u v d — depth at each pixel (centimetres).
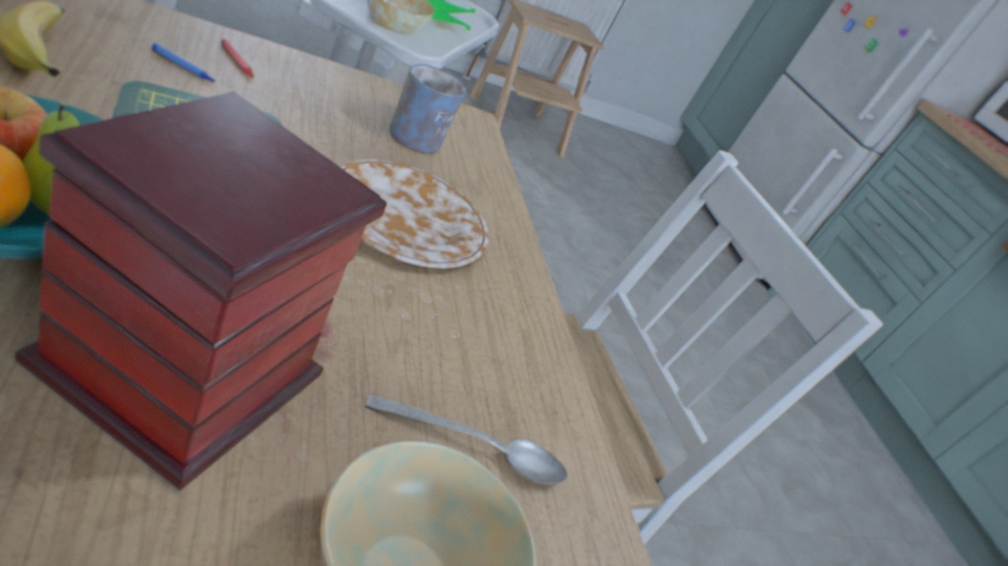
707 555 167.6
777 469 204.1
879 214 250.1
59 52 81.3
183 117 47.0
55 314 47.6
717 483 188.5
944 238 226.5
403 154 96.9
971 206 219.8
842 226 262.5
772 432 217.1
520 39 279.4
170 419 47.2
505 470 62.4
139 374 46.5
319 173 48.8
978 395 206.5
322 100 98.8
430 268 80.0
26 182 56.8
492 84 336.5
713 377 108.5
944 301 221.5
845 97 262.6
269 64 100.2
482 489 53.0
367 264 75.8
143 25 93.7
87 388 49.9
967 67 237.0
